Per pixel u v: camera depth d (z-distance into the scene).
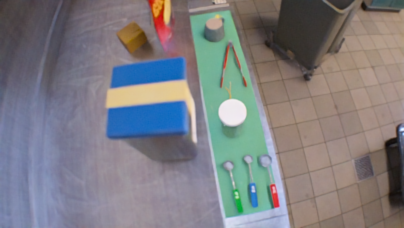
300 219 1.632
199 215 0.348
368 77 2.053
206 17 1.206
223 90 1.041
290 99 2.002
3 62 0.304
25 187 0.321
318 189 1.708
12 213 0.264
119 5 0.528
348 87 2.021
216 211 0.350
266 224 0.827
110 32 0.495
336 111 1.940
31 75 0.395
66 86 0.448
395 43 2.212
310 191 1.708
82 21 0.519
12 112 0.324
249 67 1.079
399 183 1.646
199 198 0.359
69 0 0.549
